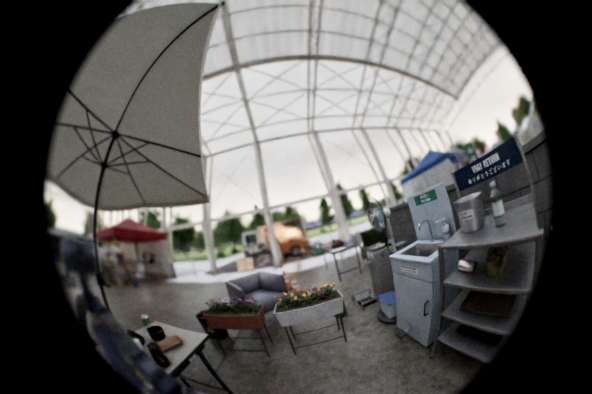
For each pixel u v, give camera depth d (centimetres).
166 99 62.8
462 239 36.8
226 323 91.0
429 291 52.6
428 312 48.1
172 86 55.3
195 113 81.3
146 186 157.4
